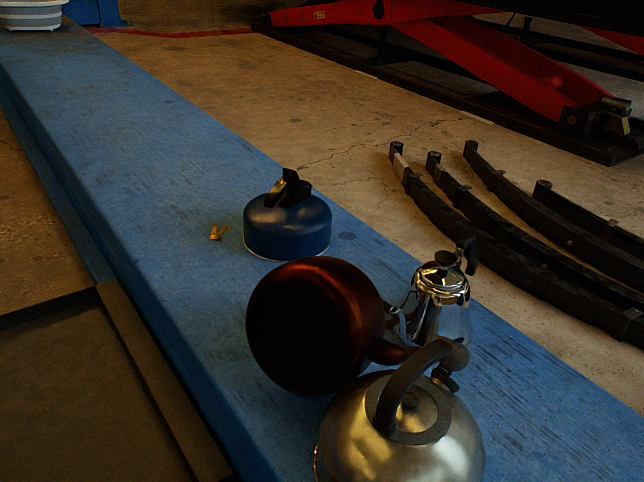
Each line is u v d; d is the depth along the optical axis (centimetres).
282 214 106.8
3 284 128.1
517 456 70.5
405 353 71.9
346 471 58.4
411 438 57.8
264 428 72.3
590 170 207.2
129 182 134.0
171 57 328.3
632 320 118.0
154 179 136.2
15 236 146.5
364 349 68.4
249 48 360.5
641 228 168.6
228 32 402.9
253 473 74.6
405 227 161.6
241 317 91.8
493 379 82.2
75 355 104.4
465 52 267.1
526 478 67.8
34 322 111.9
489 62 257.0
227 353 84.2
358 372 70.1
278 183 104.2
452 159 209.8
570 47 420.4
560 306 129.5
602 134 236.1
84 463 84.4
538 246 143.1
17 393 95.7
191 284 99.1
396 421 59.5
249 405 75.6
